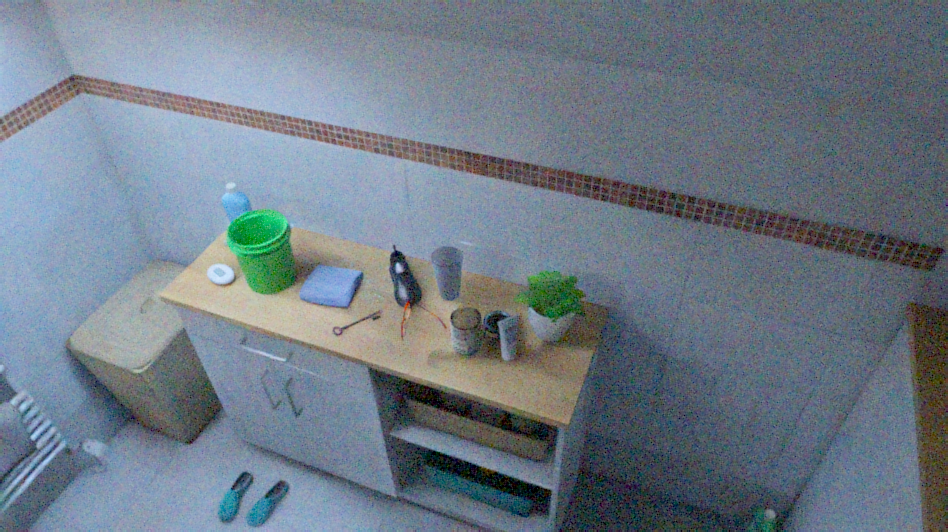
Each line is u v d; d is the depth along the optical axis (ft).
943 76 2.547
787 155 4.711
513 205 5.936
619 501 7.976
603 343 6.659
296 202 7.027
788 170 4.780
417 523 7.843
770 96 4.487
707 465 7.304
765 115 4.585
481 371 5.787
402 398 7.018
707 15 2.229
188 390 8.213
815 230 4.982
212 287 6.635
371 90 5.730
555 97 5.111
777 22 2.125
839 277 5.159
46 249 7.244
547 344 5.989
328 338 6.107
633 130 5.043
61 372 7.808
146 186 7.874
